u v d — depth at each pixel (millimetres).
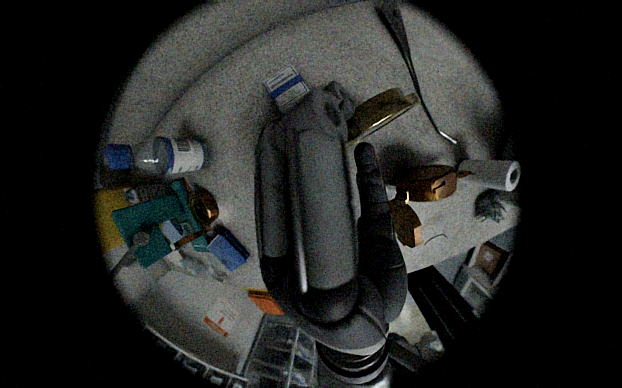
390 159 153
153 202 163
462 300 261
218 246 216
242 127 172
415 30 87
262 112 162
